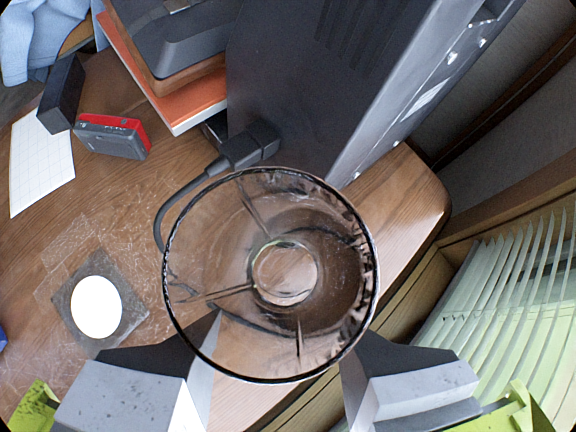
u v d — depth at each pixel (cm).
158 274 32.0
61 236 30.5
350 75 12.8
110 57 42.1
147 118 38.9
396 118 20.9
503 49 67.9
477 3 8.8
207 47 24.0
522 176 39.6
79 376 5.9
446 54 13.8
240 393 28.9
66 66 32.7
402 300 47.8
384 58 10.5
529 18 50.5
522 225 32.0
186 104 28.6
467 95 94.6
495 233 37.6
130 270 31.4
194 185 21.5
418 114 28.3
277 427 36.9
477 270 35.0
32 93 117.7
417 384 6.7
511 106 76.8
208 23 23.3
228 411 27.8
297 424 37.5
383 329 45.4
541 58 54.4
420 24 8.1
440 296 49.3
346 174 27.0
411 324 46.5
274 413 28.6
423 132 127.7
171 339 9.3
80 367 25.5
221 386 28.8
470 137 101.9
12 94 114.5
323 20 11.4
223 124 35.1
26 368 22.6
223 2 23.8
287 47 14.8
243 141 22.5
